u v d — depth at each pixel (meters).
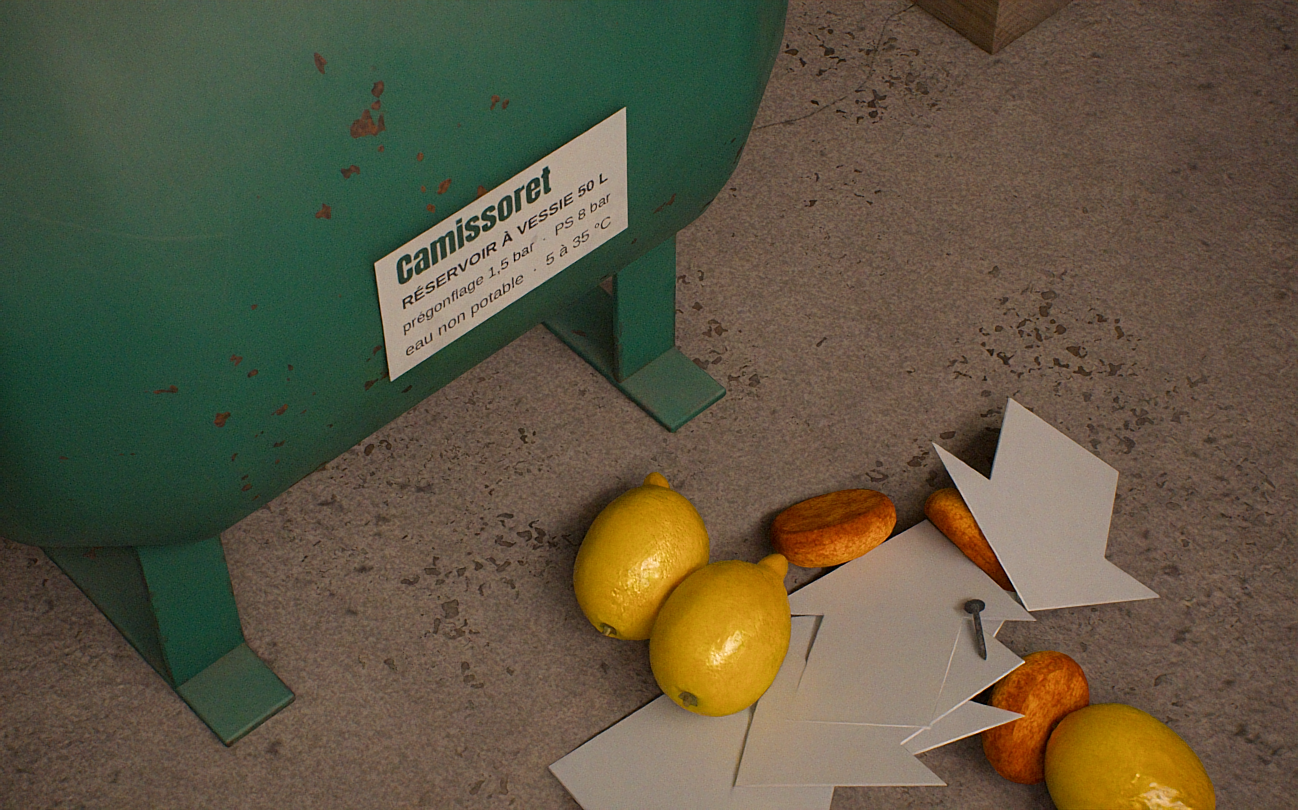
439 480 1.211
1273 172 1.346
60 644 1.149
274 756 1.108
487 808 1.089
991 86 1.394
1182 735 1.111
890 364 1.258
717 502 1.200
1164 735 1.044
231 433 0.921
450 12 0.907
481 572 1.173
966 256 1.307
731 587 1.077
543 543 1.184
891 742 1.052
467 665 1.139
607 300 1.280
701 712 1.077
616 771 1.087
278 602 1.163
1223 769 1.099
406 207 0.920
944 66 1.405
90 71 0.837
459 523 1.193
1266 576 1.168
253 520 1.195
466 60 0.915
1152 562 1.174
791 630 1.132
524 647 1.145
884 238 1.317
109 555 1.174
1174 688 1.127
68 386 0.884
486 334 1.016
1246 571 1.170
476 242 0.953
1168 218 1.324
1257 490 1.202
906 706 1.067
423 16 0.901
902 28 1.426
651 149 1.002
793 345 1.267
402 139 0.907
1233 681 1.130
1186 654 1.139
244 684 1.125
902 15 1.434
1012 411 1.192
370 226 0.912
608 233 1.016
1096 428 1.229
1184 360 1.257
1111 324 1.274
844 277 1.298
